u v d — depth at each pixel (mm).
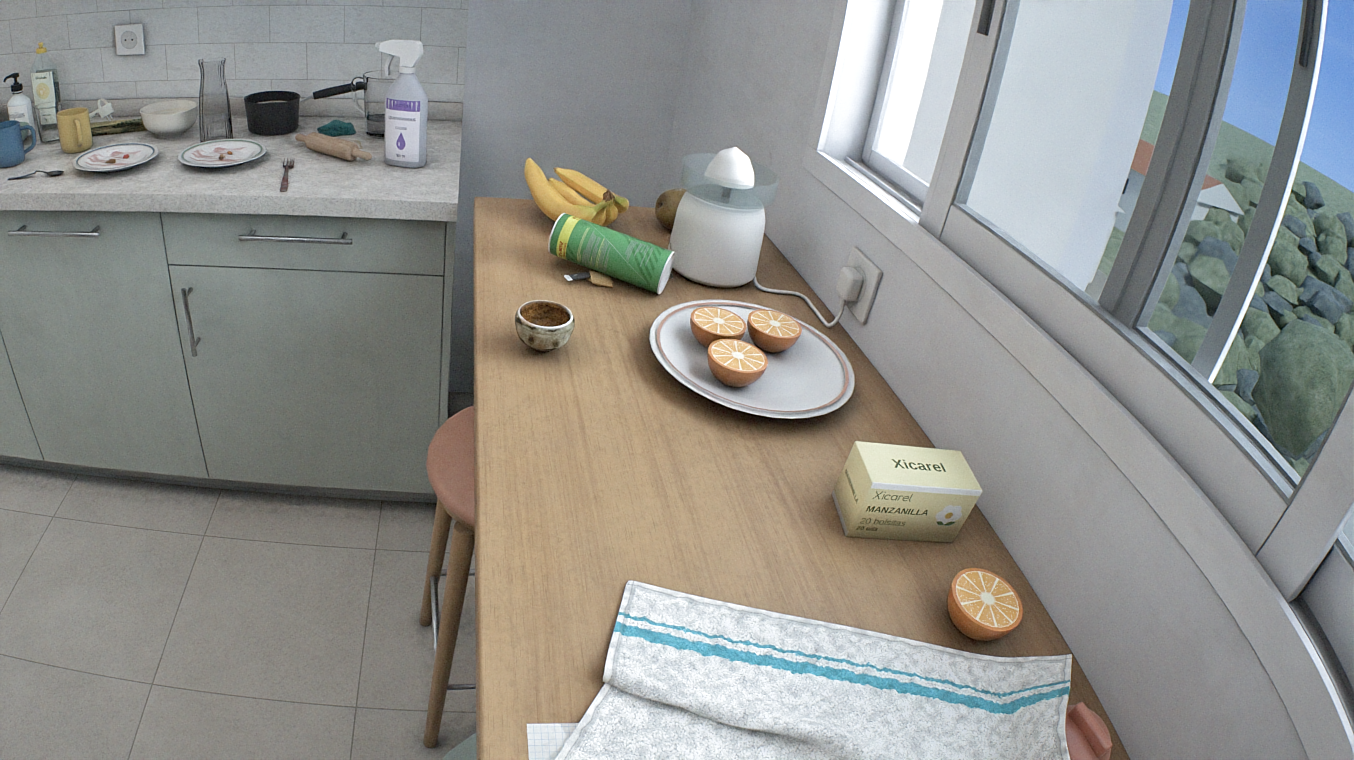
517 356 866
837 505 653
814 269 1091
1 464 1821
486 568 579
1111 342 503
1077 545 506
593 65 1817
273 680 1372
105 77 1773
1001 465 631
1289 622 251
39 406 1631
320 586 1610
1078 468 520
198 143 1543
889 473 596
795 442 747
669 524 634
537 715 460
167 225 1398
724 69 1505
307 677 1389
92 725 1203
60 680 1277
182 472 1741
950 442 723
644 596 555
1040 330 589
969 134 715
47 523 1660
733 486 682
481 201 1308
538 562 588
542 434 740
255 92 1820
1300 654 229
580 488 672
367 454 1711
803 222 1133
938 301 763
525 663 499
